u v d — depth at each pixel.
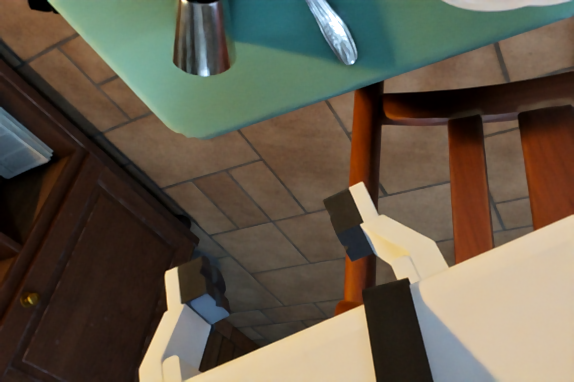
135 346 1.513
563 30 1.114
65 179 1.450
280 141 1.513
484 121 0.544
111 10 0.355
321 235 1.850
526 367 0.115
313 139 1.486
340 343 0.134
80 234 1.437
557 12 0.307
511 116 0.532
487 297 0.127
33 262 1.302
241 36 0.355
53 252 1.348
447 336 0.125
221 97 0.401
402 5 0.319
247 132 1.506
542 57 1.172
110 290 1.478
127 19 0.359
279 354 0.139
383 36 0.337
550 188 0.470
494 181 1.502
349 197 0.171
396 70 0.357
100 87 1.460
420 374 0.117
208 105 0.409
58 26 1.318
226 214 1.842
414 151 1.460
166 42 0.369
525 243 0.131
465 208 0.486
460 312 0.127
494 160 1.439
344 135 1.455
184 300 0.173
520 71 1.208
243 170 1.641
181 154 1.628
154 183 1.768
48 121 1.441
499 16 0.314
